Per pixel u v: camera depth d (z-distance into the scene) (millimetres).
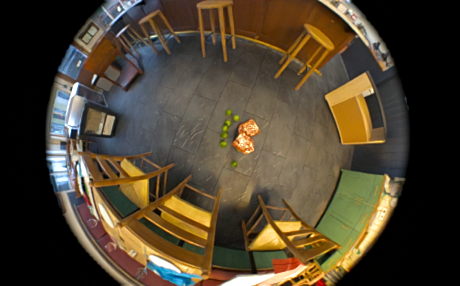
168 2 409
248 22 763
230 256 694
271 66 1093
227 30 977
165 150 1019
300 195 953
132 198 537
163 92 1079
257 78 1076
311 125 1024
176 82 1087
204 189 981
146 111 1063
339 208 627
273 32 788
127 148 1026
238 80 1075
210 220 488
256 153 1007
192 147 1019
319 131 1016
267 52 1118
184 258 153
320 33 341
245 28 876
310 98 1053
